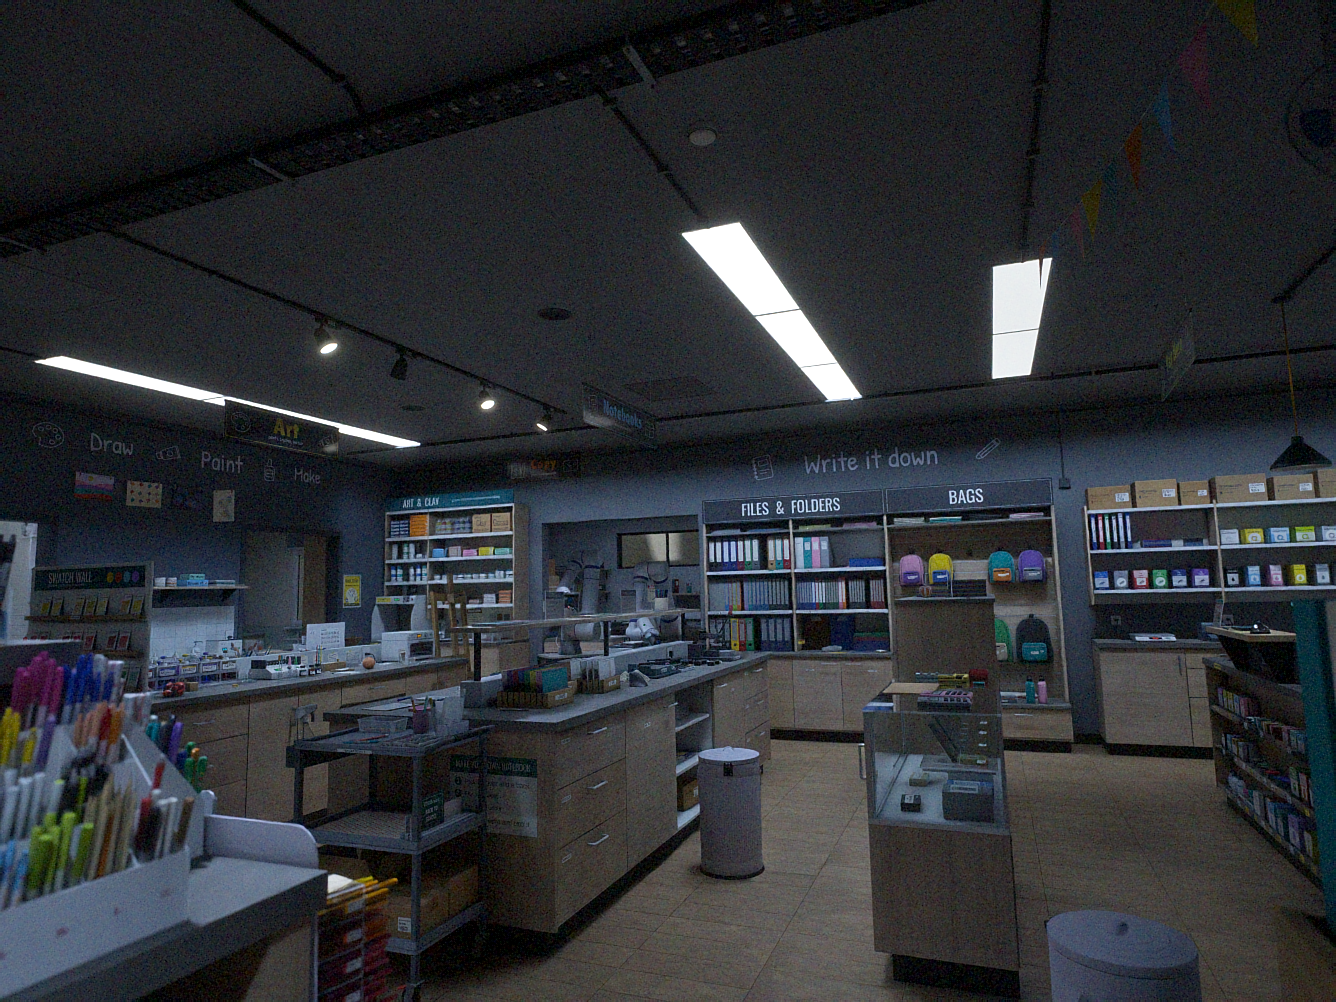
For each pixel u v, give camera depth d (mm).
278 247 3615
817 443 8000
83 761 967
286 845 1203
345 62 2377
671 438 8396
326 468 8759
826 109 2668
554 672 3643
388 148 2660
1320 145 2966
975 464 7431
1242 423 6686
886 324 4886
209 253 3661
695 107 2640
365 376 5761
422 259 3781
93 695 1056
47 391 5961
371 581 9287
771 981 2864
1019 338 5198
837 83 2532
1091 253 3897
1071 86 2576
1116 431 7027
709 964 3005
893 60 2427
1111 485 7000
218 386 5935
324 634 5967
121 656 4095
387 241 3581
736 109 2656
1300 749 3621
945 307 4610
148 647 4040
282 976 1093
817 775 5969
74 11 2146
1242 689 4733
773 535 7793
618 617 4819
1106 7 2224
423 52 2341
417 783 2787
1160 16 2265
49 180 2998
